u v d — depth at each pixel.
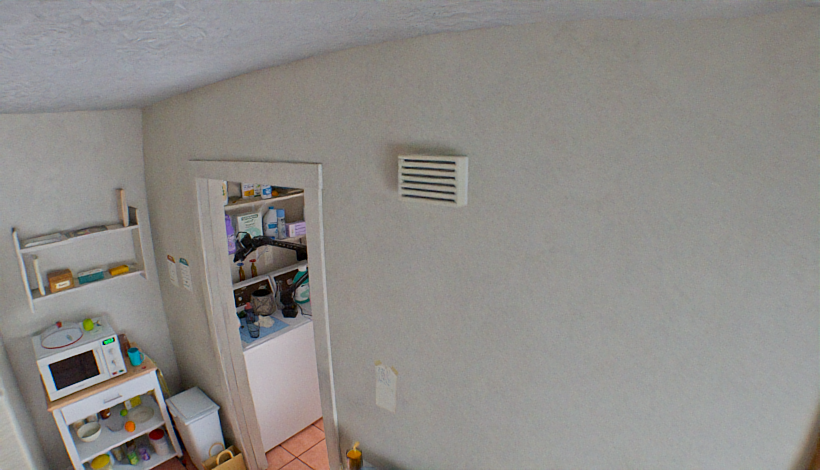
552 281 0.895
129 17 0.610
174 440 2.230
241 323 2.667
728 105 0.596
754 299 0.617
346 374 1.415
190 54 1.006
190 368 2.515
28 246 1.687
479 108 0.929
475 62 0.910
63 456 1.986
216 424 2.224
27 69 0.847
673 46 0.637
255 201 2.879
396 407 1.289
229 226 2.755
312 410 2.864
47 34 0.605
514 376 0.997
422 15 0.789
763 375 0.619
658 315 0.750
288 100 1.337
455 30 0.908
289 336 2.609
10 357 1.744
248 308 2.644
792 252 0.566
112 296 2.273
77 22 0.567
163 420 2.186
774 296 0.593
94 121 2.038
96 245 2.157
